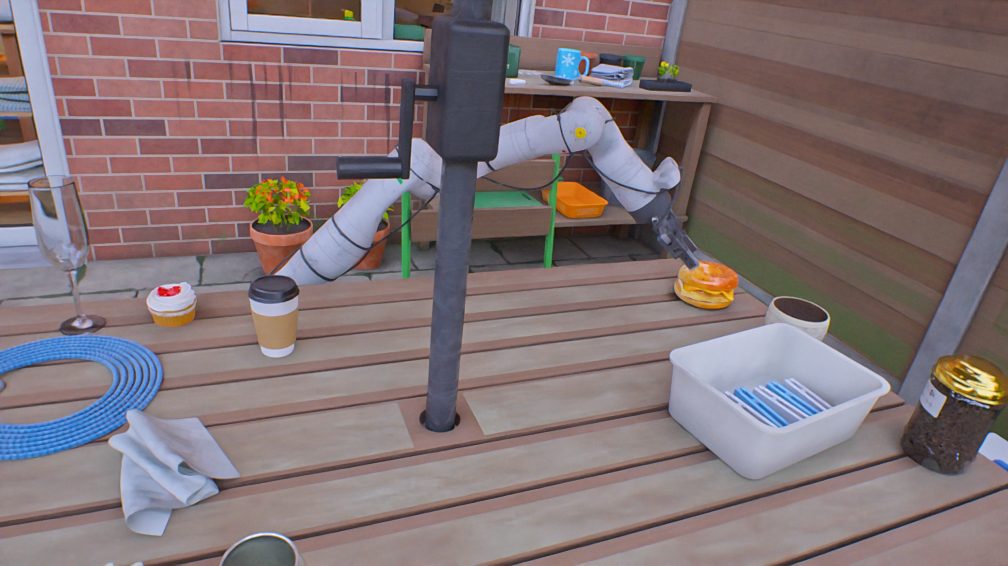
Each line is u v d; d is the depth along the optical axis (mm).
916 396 2034
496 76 580
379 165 609
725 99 2766
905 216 2040
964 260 1860
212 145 2550
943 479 788
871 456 815
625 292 1179
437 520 646
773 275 2590
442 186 644
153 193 2548
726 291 1140
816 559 651
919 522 714
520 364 923
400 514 651
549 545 633
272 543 484
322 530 621
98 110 2342
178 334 895
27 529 577
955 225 1893
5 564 542
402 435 757
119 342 851
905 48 1992
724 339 870
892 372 2127
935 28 1898
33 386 759
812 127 2354
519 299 1107
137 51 2304
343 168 596
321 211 2848
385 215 2685
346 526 631
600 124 1008
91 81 2291
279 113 2591
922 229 1991
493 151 614
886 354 2142
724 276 1137
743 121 2676
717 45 2785
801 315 1042
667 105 3143
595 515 675
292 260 1192
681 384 809
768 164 2567
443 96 580
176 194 2583
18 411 717
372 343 930
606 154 1049
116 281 2457
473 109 587
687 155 2870
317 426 754
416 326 992
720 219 2860
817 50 2304
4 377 767
